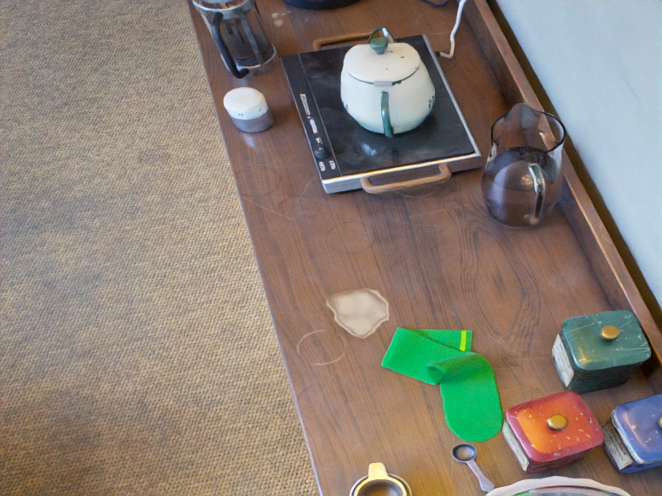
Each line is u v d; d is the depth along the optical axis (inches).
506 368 34.91
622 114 30.41
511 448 32.59
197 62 89.74
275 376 71.61
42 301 75.29
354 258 37.60
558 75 36.49
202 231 78.99
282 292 36.74
